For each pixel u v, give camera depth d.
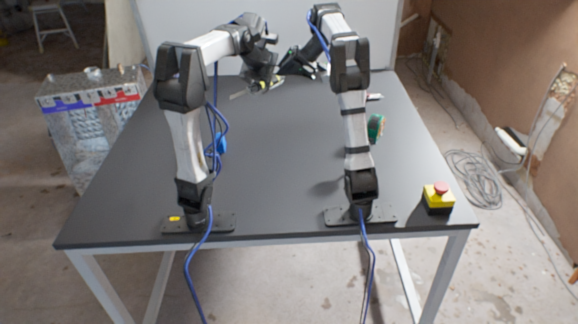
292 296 1.764
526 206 2.119
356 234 0.981
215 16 1.558
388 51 1.693
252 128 1.362
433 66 3.344
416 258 1.921
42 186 2.436
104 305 1.159
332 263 1.908
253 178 1.139
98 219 1.016
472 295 1.748
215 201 1.062
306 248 1.987
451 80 3.209
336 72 0.871
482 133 2.707
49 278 1.873
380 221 0.974
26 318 1.705
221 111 1.465
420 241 2.008
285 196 1.072
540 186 2.075
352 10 1.569
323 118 1.407
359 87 0.905
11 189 2.419
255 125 1.378
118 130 2.029
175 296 1.778
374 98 1.502
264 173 1.157
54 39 4.660
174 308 1.729
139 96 1.792
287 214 1.016
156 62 0.769
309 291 1.783
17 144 2.829
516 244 1.978
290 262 1.918
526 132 2.183
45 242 2.060
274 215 1.014
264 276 1.855
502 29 2.393
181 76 0.751
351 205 0.961
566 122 1.856
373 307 1.711
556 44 1.906
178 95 0.760
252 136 1.321
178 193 0.926
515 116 2.287
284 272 1.871
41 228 2.143
